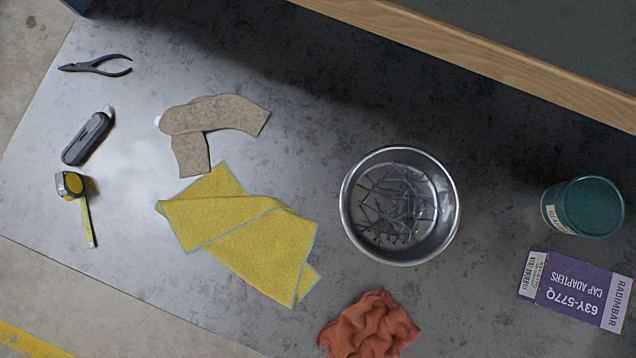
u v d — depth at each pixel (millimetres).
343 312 607
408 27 300
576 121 679
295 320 628
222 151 673
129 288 638
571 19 225
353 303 632
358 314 590
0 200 662
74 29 712
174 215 645
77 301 1468
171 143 661
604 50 238
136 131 680
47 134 680
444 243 577
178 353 1437
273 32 708
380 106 685
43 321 1457
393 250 639
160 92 691
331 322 616
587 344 619
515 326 625
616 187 582
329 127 679
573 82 280
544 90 306
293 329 626
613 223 575
